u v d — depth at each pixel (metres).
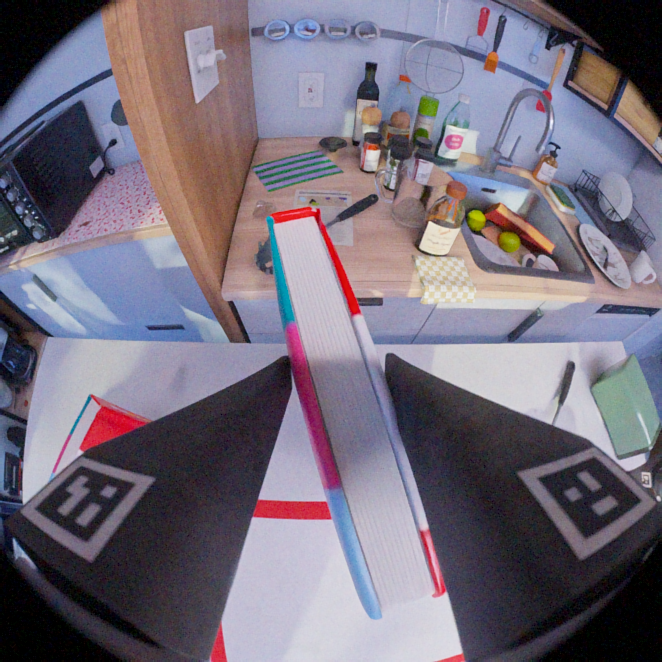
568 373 0.455
